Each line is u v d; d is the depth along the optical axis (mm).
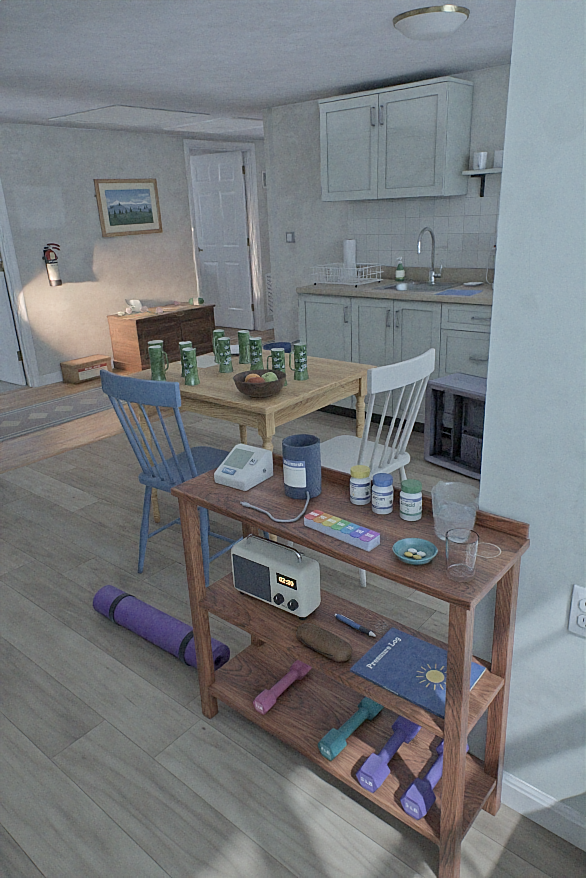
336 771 1582
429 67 3647
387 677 1446
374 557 1300
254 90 4085
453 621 1199
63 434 4448
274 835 1562
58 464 3918
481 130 3883
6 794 1711
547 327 1210
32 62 3120
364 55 3258
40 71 3319
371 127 3981
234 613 1710
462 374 3636
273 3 2355
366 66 3525
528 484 1329
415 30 2594
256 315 7770
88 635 2321
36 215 5425
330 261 4877
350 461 2590
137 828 1597
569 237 1140
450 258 4238
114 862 1520
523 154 1150
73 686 2077
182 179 6492
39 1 2241
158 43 2844
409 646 1542
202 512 2422
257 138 7000
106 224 5921
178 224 6560
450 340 3755
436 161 3776
